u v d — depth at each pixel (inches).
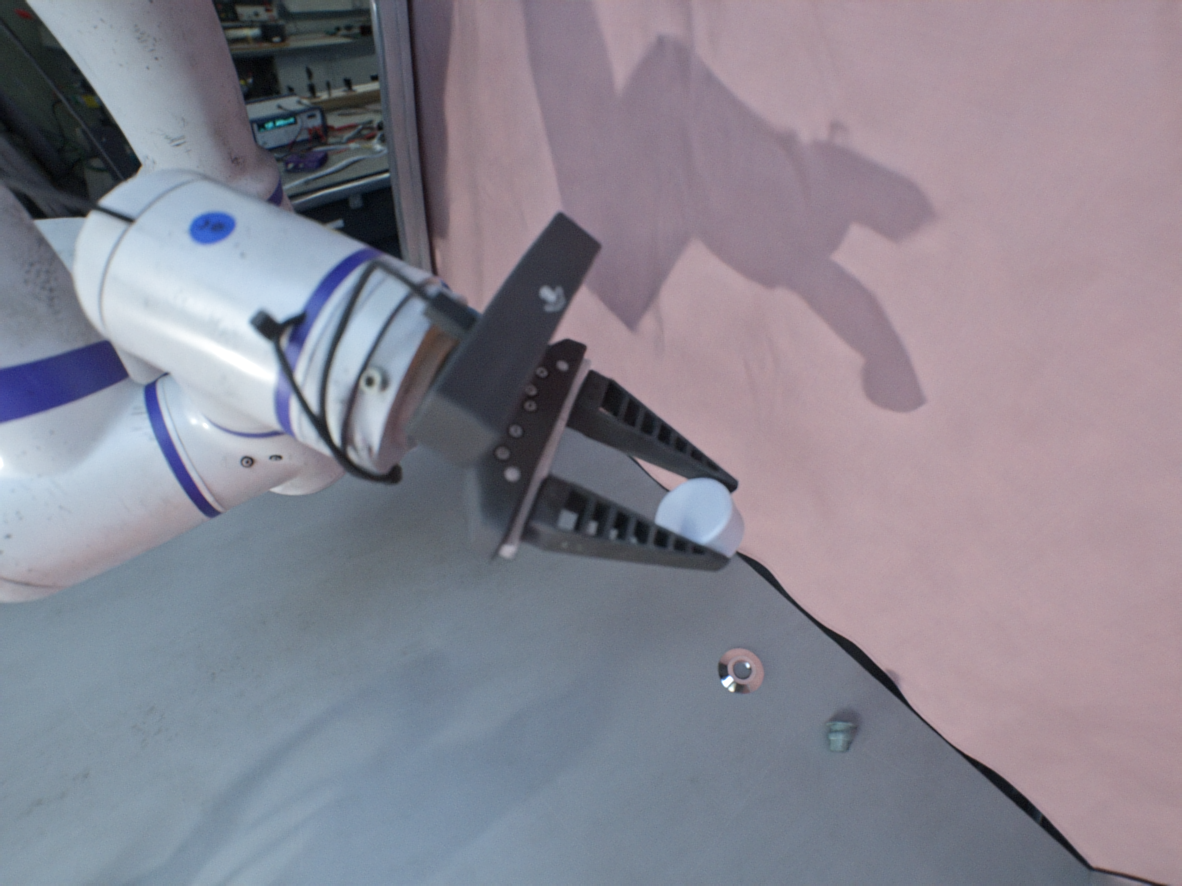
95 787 14.31
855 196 12.85
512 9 18.69
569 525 24.30
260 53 110.14
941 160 10.77
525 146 22.47
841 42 11.06
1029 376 11.41
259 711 16.75
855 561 18.90
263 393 7.74
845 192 13.05
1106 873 15.37
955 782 17.27
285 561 21.16
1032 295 10.46
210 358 7.48
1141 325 9.15
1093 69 8.02
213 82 14.99
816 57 11.72
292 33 130.33
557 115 19.73
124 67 13.32
